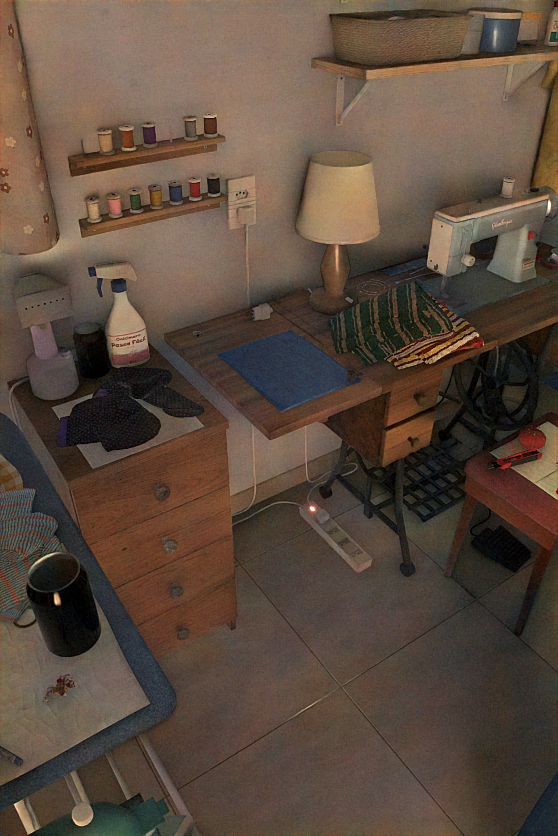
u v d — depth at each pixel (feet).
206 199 4.873
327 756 4.979
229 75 4.638
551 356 6.366
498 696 5.364
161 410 4.536
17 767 2.136
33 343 4.845
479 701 5.331
